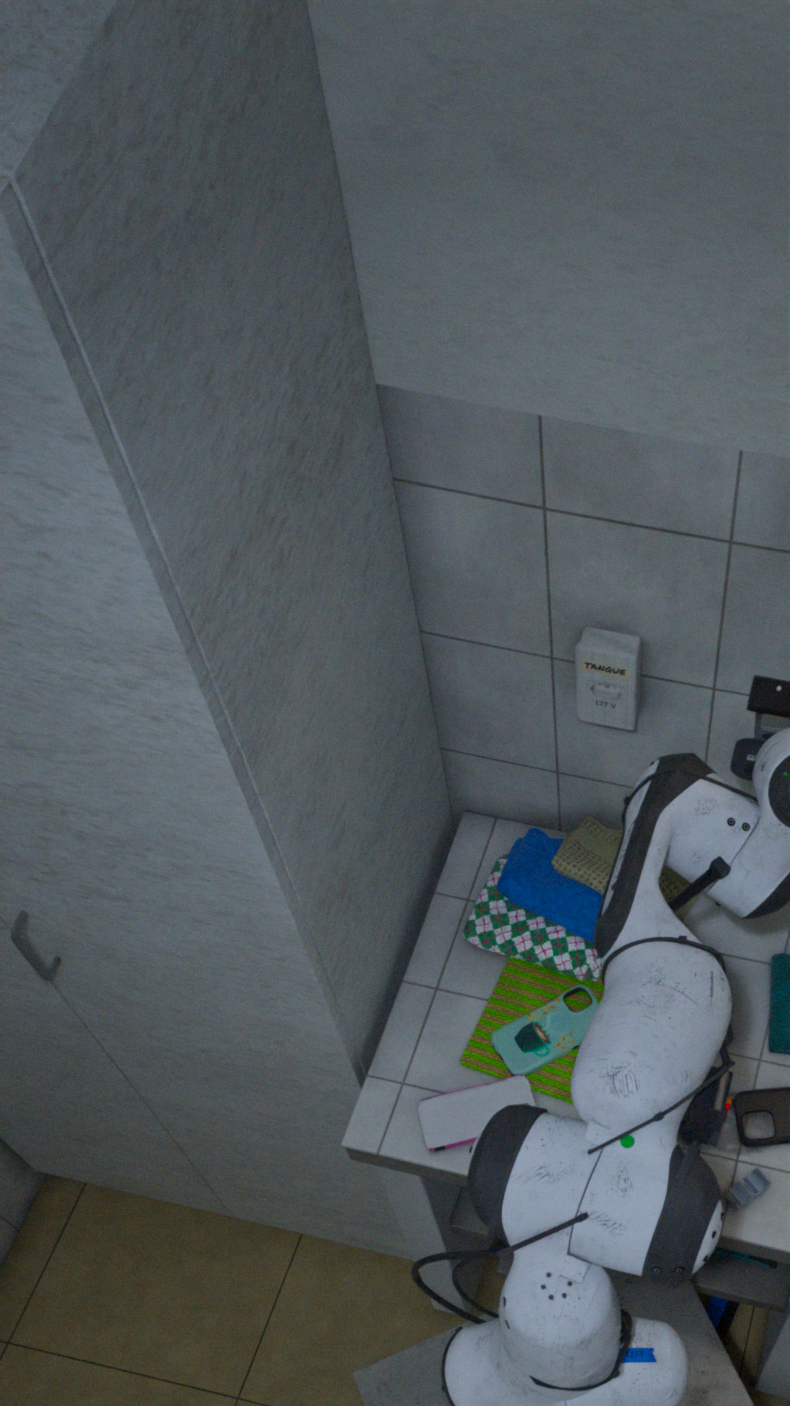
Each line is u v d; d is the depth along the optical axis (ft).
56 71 2.591
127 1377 7.858
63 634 3.447
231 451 3.398
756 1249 5.216
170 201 2.955
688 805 3.863
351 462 4.144
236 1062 5.769
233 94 3.130
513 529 4.567
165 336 3.021
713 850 3.903
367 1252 8.172
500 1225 3.425
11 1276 8.144
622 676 4.888
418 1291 8.057
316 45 3.467
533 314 3.889
